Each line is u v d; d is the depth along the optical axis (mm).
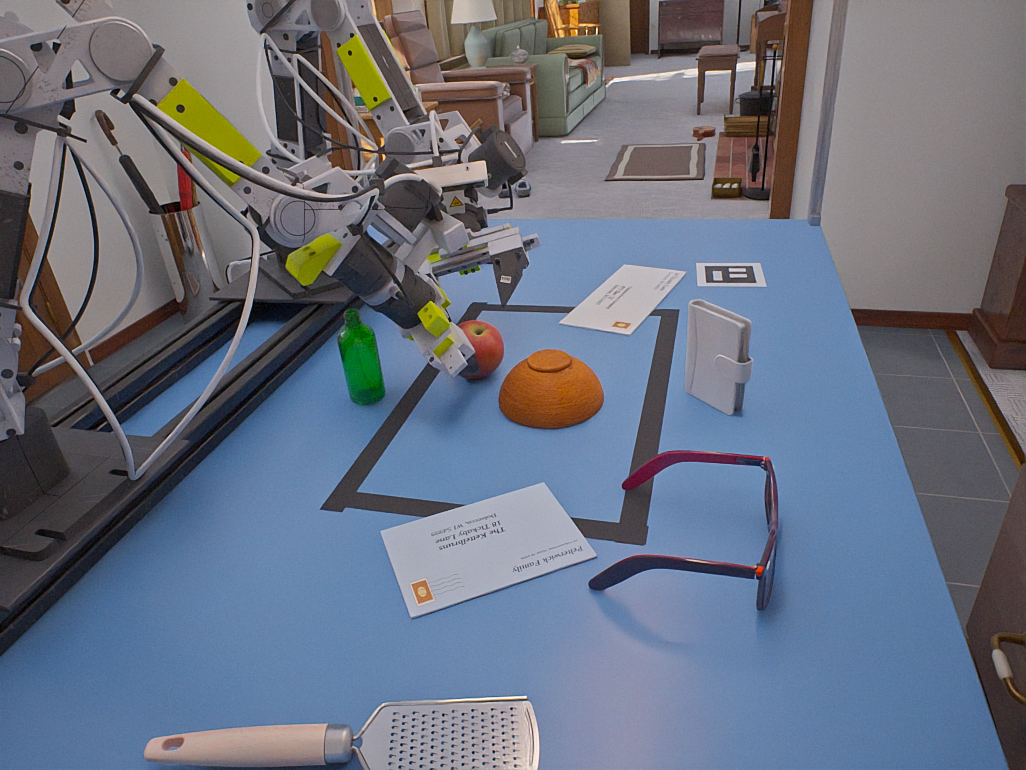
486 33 5818
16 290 614
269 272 1116
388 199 706
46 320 2525
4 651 551
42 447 635
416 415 815
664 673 490
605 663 502
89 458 686
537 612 547
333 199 579
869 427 722
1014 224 2097
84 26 515
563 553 597
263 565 618
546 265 1202
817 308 973
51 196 542
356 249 694
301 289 1039
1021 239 2040
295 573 606
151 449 710
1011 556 771
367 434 788
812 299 999
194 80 2746
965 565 1494
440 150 893
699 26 9938
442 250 918
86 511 612
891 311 2433
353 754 456
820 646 498
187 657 536
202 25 2626
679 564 515
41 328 563
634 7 10829
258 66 889
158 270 3022
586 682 489
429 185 711
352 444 773
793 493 643
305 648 535
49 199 542
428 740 455
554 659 508
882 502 622
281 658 528
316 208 652
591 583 560
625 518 633
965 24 1990
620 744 447
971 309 2366
